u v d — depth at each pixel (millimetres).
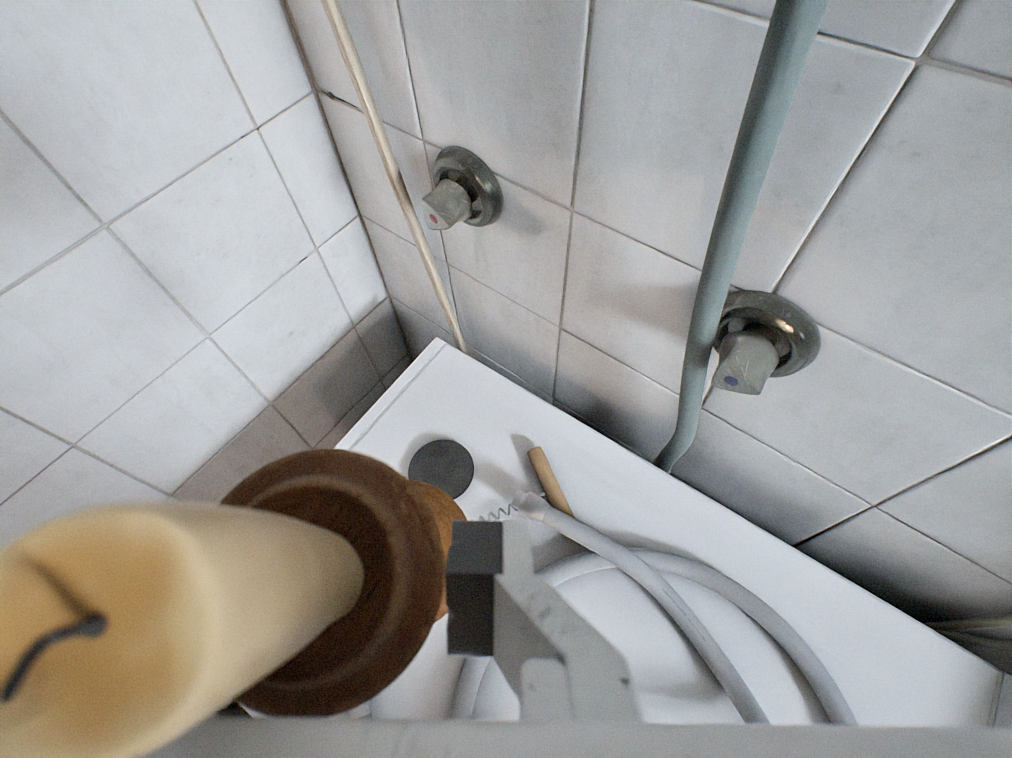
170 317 486
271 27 426
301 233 560
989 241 233
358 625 76
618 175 336
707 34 244
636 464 505
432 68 371
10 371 400
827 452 400
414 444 527
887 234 258
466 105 377
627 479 498
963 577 405
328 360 712
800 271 303
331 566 61
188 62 390
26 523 475
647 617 435
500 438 526
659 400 496
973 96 201
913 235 251
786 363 343
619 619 435
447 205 416
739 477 505
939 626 459
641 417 542
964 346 274
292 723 50
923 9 193
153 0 354
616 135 315
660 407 504
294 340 637
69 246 389
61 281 397
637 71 278
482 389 557
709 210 312
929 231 245
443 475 499
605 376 527
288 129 485
